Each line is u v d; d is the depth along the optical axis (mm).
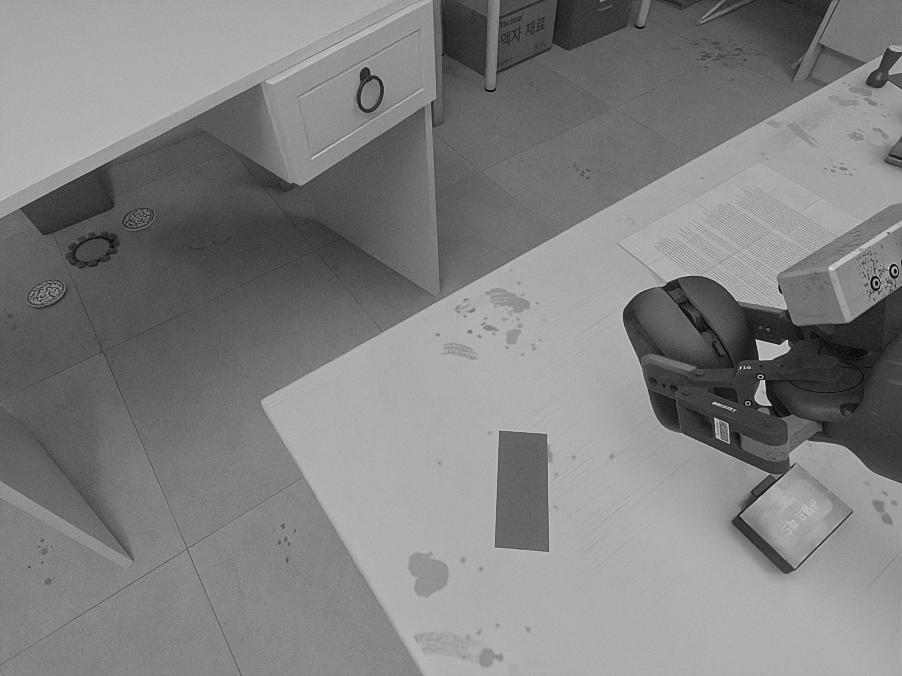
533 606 490
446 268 1562
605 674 458
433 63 990
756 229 763
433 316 687
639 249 746
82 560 1111
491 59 2001
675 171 843
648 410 602
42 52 795
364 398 620
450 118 2001
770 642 469
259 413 1301
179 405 1319
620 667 461
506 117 1996
